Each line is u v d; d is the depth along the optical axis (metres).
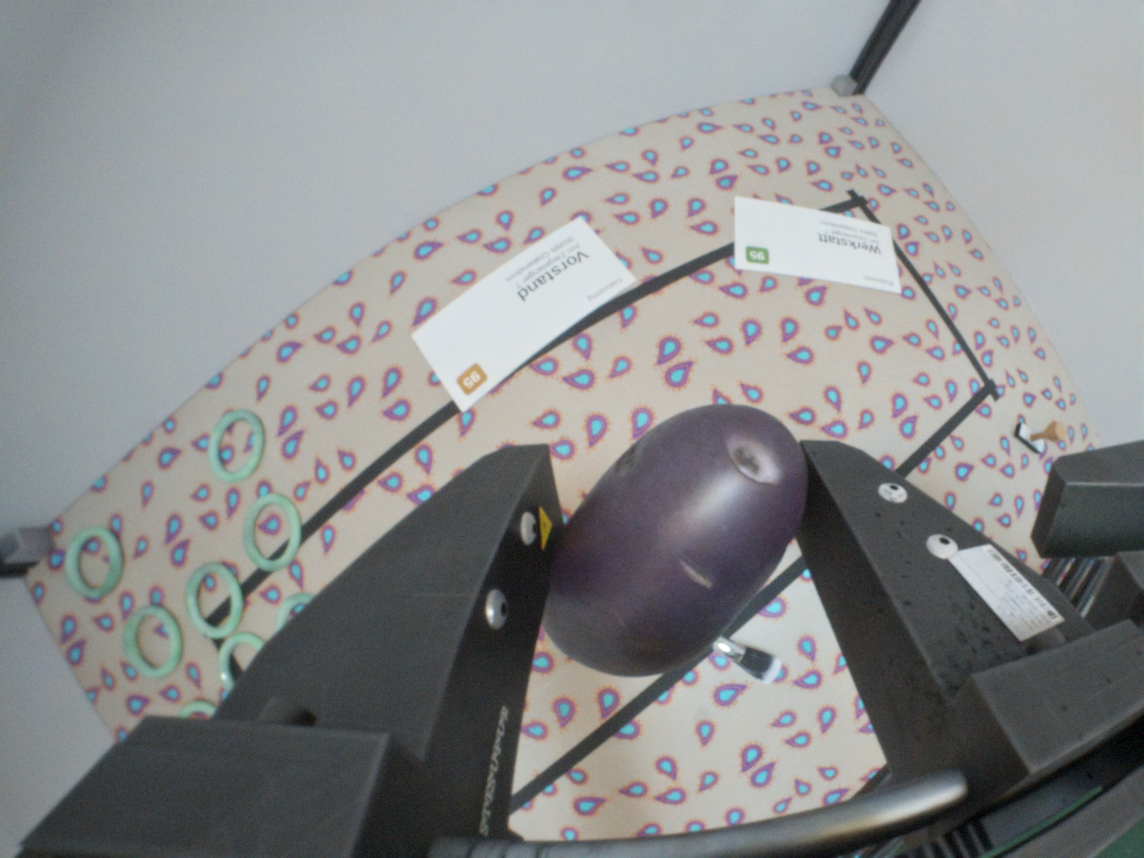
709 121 0.441
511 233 0.345
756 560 0.083
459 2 0.153
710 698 0.373
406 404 0.297
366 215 0.245
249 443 0.223
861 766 0.419
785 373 0.438
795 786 0.390
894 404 0.483
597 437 0.365
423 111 0.209
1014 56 0.354
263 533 0.224
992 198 0.531
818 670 0.415
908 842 0.052
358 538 0.268
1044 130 0.402
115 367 0.121
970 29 0.362
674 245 0.409
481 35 0.187
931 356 0.513
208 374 0.198
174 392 0.175
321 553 0.250
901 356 0.496
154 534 0.167
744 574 0.083
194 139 0.094
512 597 0.060
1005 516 0.530
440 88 0.202
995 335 0.565
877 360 0.482
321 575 0.248
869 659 0.067
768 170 0.462
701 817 0.351
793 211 0.463
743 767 0.375
